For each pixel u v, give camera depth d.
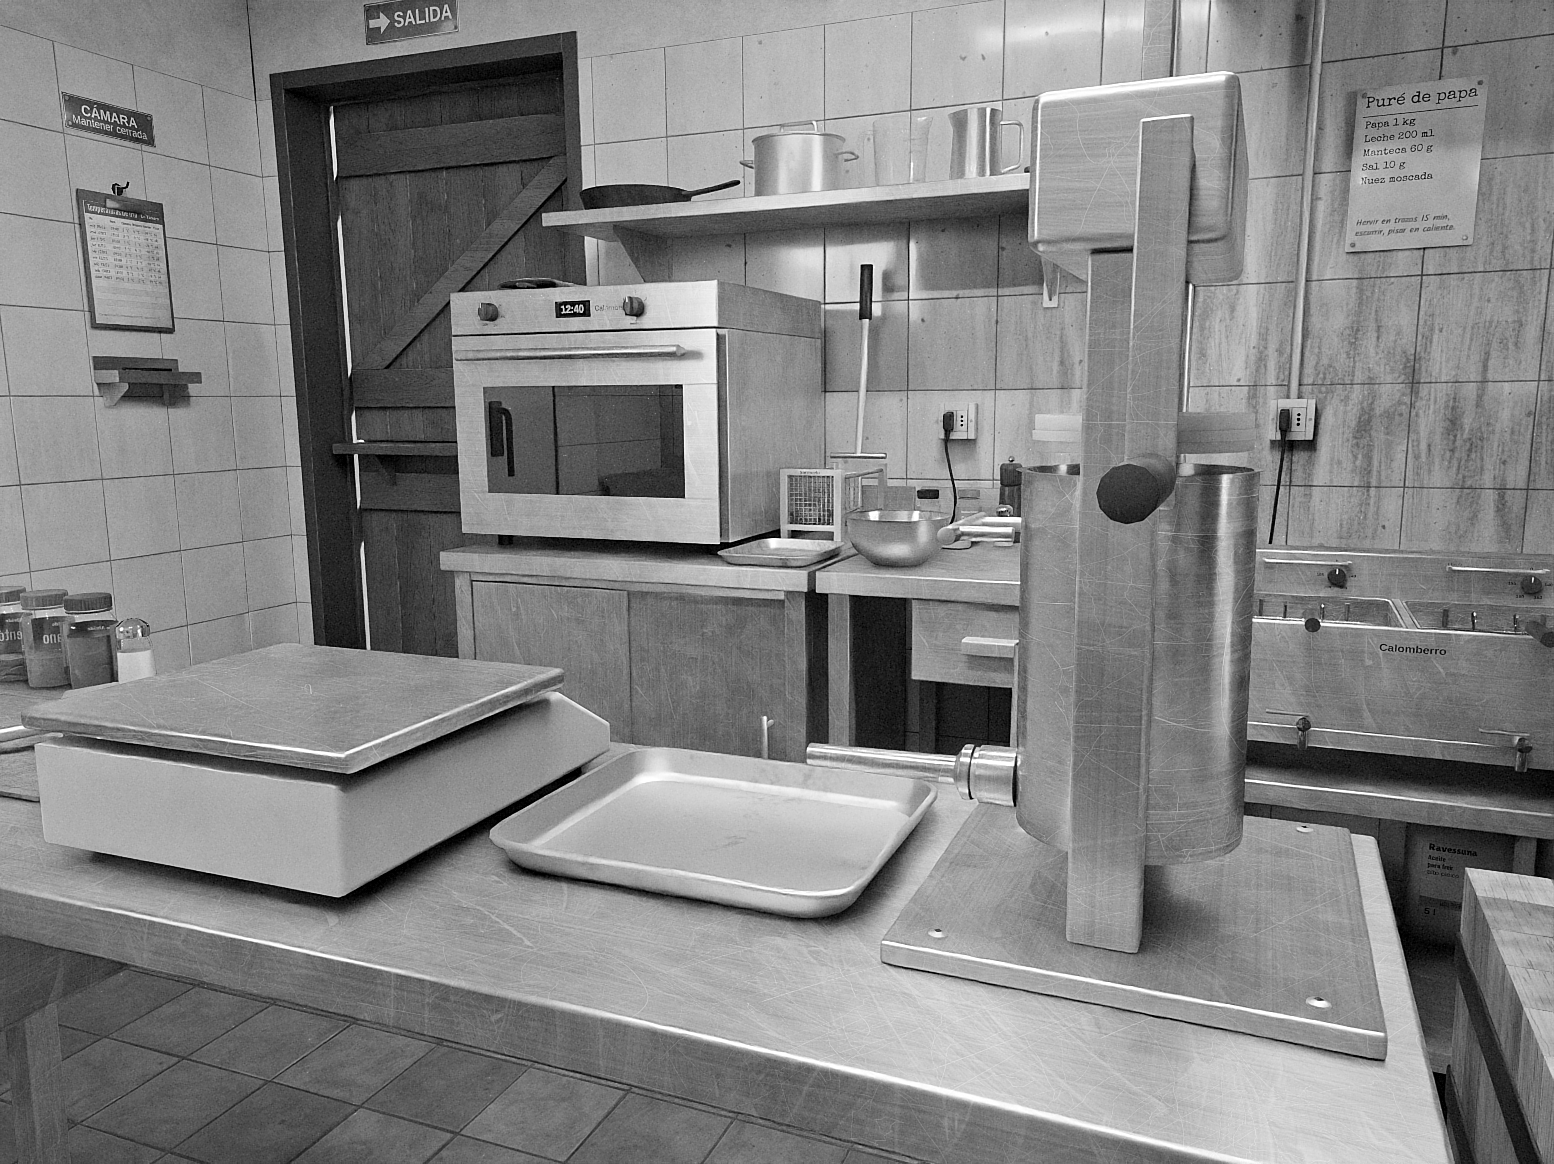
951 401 2.639
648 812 0.923
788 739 2.163
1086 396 0.622
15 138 2.679
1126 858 0.650
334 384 3.461
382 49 3.095
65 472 2.819
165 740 0.788
